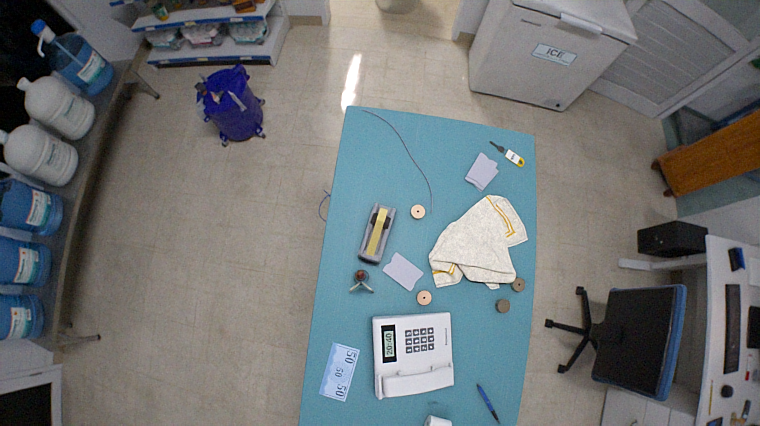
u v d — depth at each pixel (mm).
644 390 758
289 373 1552
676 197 1628
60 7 1122
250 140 1815
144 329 1586
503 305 731
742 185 1783
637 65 1506
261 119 1760
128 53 1813
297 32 1990
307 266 1665
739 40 908
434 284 760
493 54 1481
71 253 1623
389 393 616
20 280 1033
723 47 1020
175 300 1623
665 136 1852
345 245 779
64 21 1210
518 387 705
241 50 1800
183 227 1709
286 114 1848
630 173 1781
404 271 762
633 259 1661
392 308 749
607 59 1259
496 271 738
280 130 1826
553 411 1489
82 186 1348
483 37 1561
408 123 846
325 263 771
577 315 1599
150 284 1640
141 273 1653
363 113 852
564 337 1576
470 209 782
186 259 1671
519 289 738
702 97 1644
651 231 1550
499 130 844
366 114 852
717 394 808
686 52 1211
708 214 1353
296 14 1899
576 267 1656
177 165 1789
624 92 1767
